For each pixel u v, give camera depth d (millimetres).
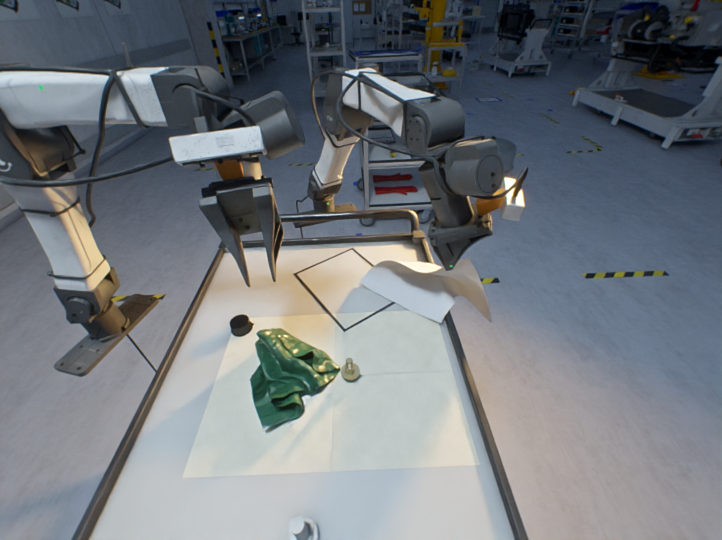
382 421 501
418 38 7591
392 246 856
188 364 595
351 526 402
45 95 366
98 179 304
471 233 511
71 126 3521
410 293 710
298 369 544
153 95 365
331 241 869
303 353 583
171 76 354
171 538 400
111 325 624
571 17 8865
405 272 750
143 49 4822
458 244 560
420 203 2431
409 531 397
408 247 850
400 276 749
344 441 480
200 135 320
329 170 792
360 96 564
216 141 323
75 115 382
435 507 414
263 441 484
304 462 460
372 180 2801
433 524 401
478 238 527
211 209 359
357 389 544
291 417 503
